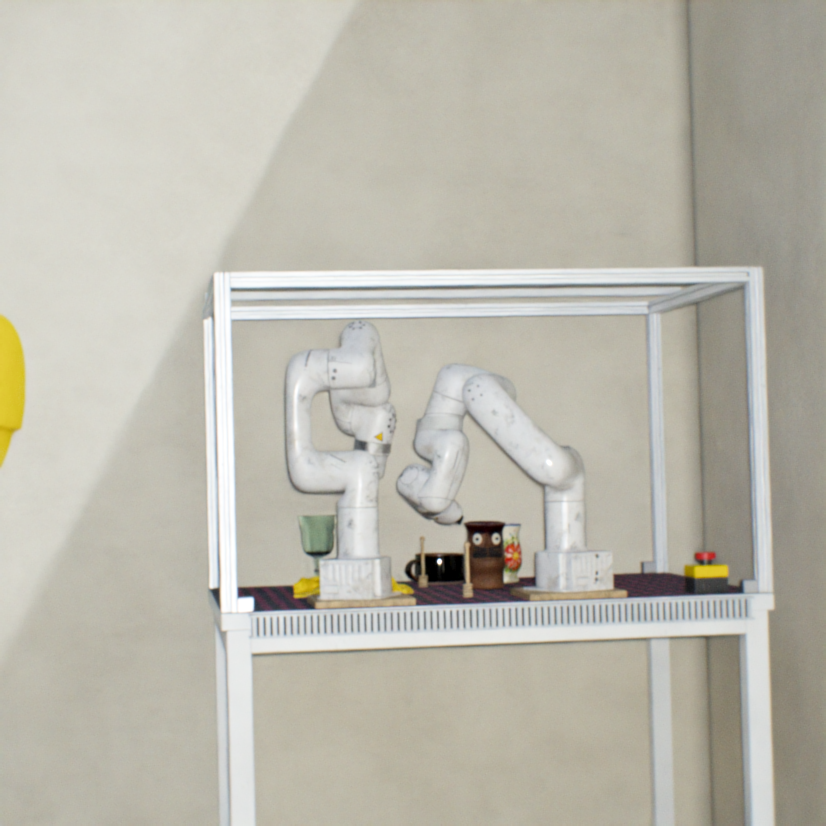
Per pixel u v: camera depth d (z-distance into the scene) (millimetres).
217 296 3390
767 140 3871
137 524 4246
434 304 4184
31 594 4210
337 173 4333
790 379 3758
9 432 2087
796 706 3765
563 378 4386
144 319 4264
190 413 4270
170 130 4287
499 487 4358
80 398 4239
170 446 4262
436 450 3609
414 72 4365
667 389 4418
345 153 4337
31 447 4221
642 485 4402
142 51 4284
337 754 4287
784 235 3776
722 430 4238
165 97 4288
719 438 4263
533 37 4405
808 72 3612
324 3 4343
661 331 4421
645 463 4405
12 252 4231
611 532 4389
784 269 3781
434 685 4322
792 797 3803
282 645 3396
